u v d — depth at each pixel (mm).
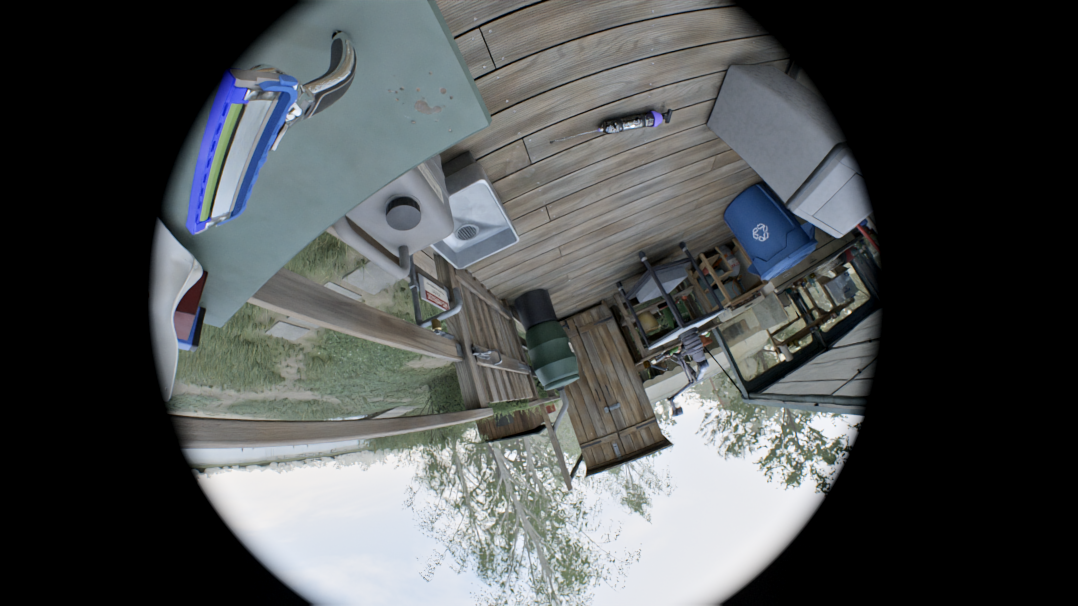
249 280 207
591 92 814
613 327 2878
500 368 1373
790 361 2436
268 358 2701
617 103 875
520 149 980
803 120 560
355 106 127
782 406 1798
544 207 1343
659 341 2181
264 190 144
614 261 2198
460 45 574
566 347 1990
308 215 181
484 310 1576
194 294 154
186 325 154
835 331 2268
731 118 868
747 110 769
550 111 856
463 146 895
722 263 2739
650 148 1136
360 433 403
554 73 722
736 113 829
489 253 1184
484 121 169
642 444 2355
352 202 189
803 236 1378
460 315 1129
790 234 1432
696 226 2068
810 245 1328
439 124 160
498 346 1592
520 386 1622
